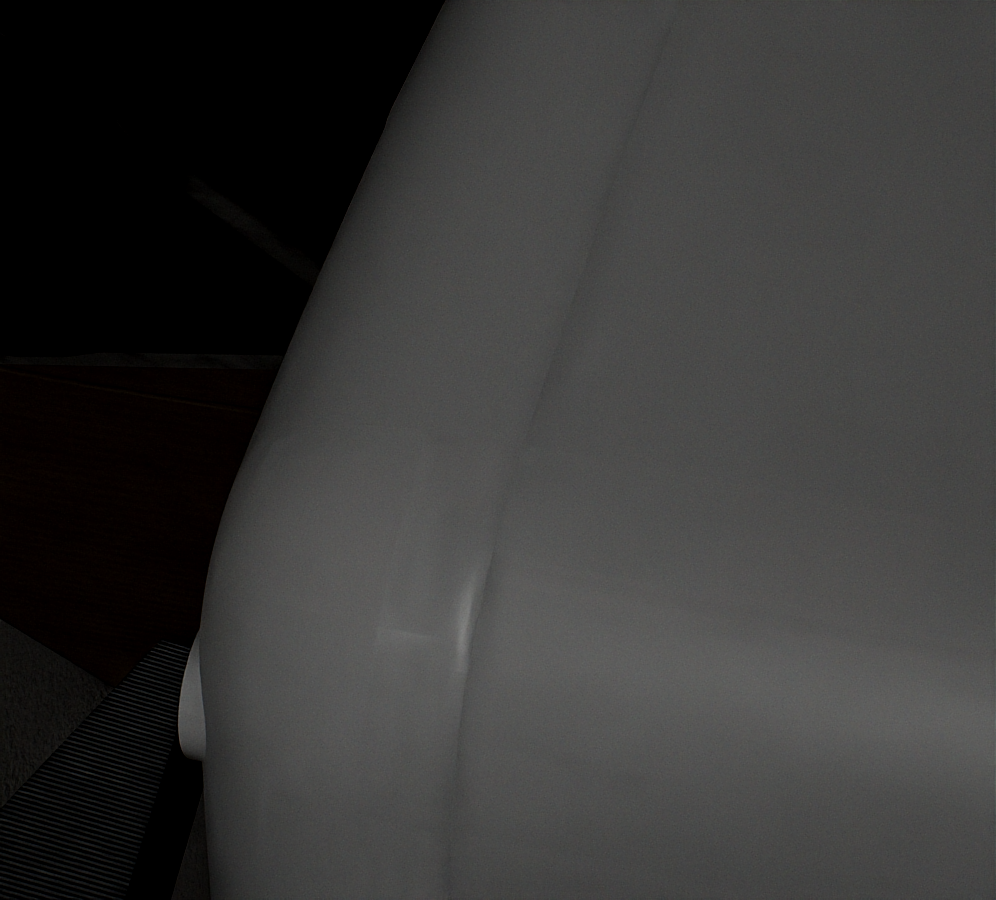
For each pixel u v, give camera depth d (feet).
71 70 1.242
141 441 2.175
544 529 0.380
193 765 0.467
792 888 0.375
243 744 0.397
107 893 0.431
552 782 0.378
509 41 0.438
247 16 1.247
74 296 1.409
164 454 2.196
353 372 0.400
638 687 0.374
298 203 1.360
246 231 1.359
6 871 0.429
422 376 0.395
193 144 1.302
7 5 1.211
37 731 3.845
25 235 1.444
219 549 0.404
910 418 0.384
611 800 0.377
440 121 0.431
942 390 0.386
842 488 0.378
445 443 0.388
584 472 0.383
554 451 0.385
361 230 0.424
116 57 1.262
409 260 0.410
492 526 0.382
